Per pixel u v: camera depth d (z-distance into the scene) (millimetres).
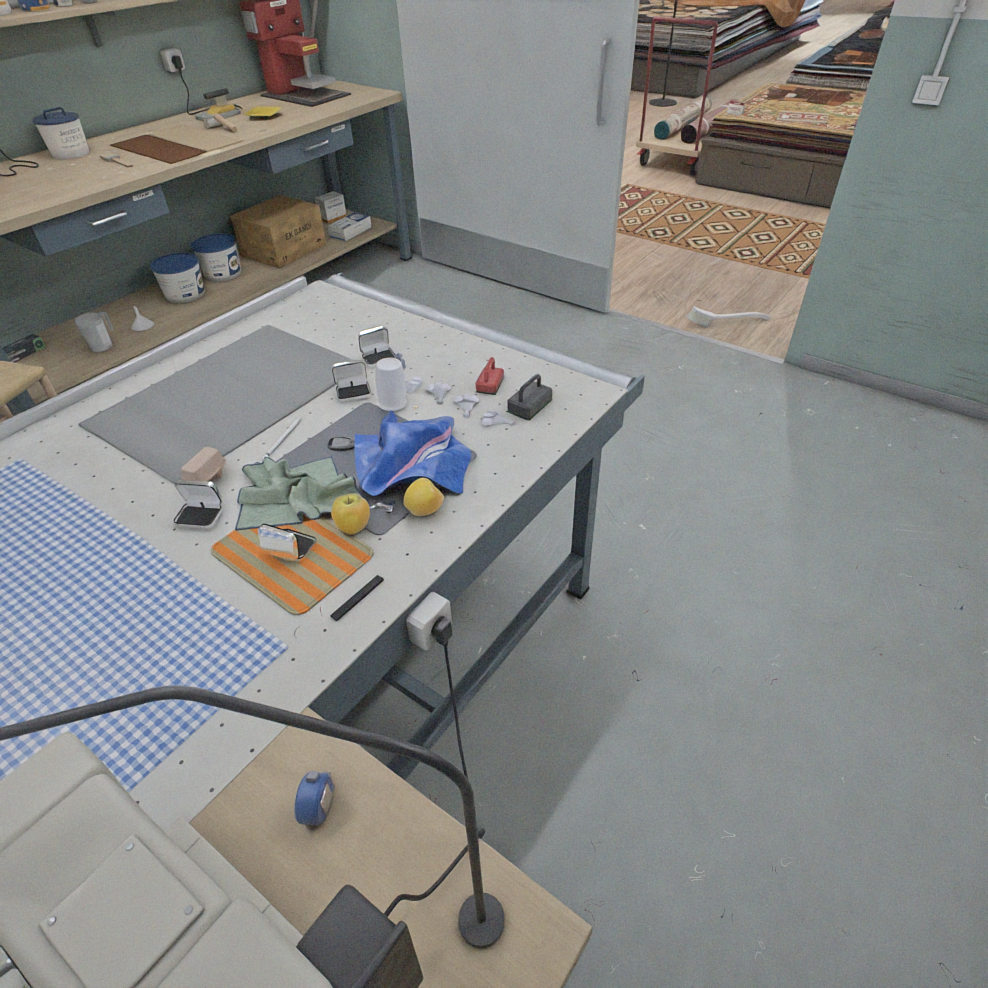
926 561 2394
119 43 3173
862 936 1592
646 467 2797
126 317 3380
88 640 1266
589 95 3124
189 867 725
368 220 4089
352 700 1269
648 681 2077
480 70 3373
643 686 2065
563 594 2329
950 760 1883
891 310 2931
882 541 2467
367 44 3744
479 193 3772
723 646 2161
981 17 2303
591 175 3328
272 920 881
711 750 1916
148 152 3028
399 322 2101
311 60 3964
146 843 741
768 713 1992
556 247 3669
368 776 1063
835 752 1904
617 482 2735
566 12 2991
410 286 4041
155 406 1797
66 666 1227
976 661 2103
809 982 1532
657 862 1711
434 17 3366
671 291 3899
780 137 4675
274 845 995
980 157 2493
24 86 2955
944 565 2379
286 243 3719
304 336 2054
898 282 2857
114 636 1270
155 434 1709
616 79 3018
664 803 1814
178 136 3189
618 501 2655
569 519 2591
